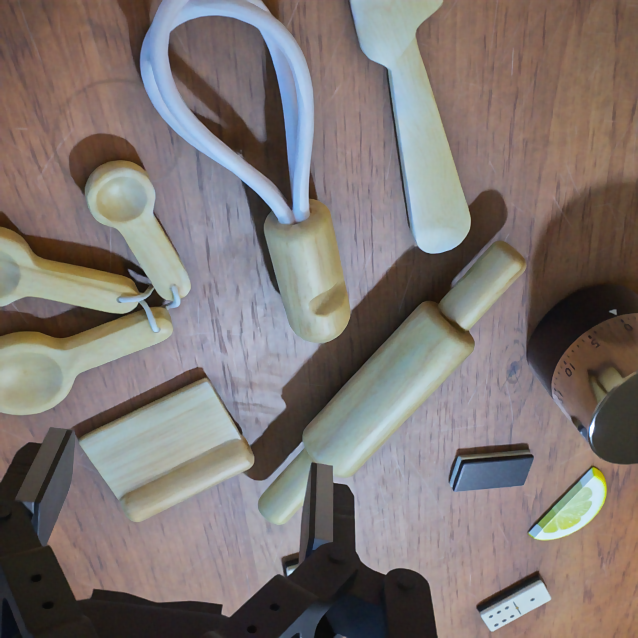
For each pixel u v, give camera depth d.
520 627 0.700
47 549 0.234
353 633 0.255
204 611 0.233
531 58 0.428
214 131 0.404
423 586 0.250
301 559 0.275
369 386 0.480
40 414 0.464
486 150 0.450
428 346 0.467
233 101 0.399
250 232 0.438
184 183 0.414
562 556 0.664
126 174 0.392
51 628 0.211
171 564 0.553
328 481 0.284
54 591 0.223
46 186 0.397
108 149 0.395
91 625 0.212
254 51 0.389
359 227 0.454
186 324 0.458
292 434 0.521
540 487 0.612
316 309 0.438
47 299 0.428
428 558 0.622
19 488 0.267
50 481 0.266
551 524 0.628
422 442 0.556
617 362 0.477
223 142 0.408
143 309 0.440
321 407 0.516
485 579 0.653
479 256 0.486
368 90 0.414
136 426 0.476
